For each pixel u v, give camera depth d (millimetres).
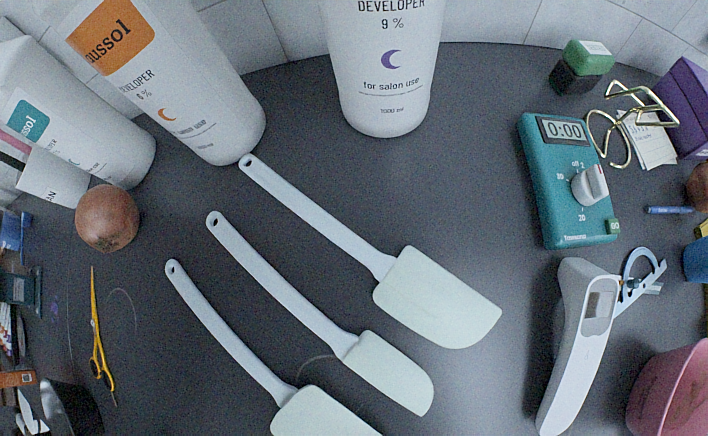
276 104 241
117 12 66
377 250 177
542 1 167
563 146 164
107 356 177
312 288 180
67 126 128
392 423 141
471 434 128
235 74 174
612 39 179
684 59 98
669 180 153
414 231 184
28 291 199
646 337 115
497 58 229
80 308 200
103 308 196
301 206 194
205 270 195
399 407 145
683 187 144
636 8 115
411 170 199
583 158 158
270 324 175
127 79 102
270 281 177
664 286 123
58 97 109
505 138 198
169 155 244
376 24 105
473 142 200
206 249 201
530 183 182
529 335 147
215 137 182
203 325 180
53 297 213
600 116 192
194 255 201
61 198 218
